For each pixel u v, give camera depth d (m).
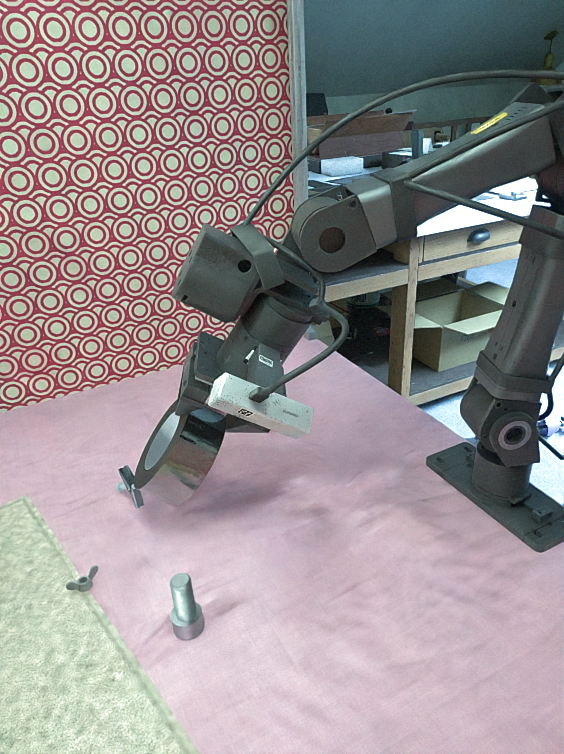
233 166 0.951
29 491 0.753
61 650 0.535
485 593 0.573
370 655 0.520
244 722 0.472
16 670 0.520
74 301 0.920
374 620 0.552
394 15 4.390
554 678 0.492
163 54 0.835
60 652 0.534
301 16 0.884
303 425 0.499
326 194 0.528
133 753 0.451
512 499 0.663
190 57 0.853
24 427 0.894
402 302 2.002
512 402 0.608
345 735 0.459
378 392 0.935
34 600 0.589
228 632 0.548
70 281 0.905
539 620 0.543
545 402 2.332
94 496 0.738
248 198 0.986
